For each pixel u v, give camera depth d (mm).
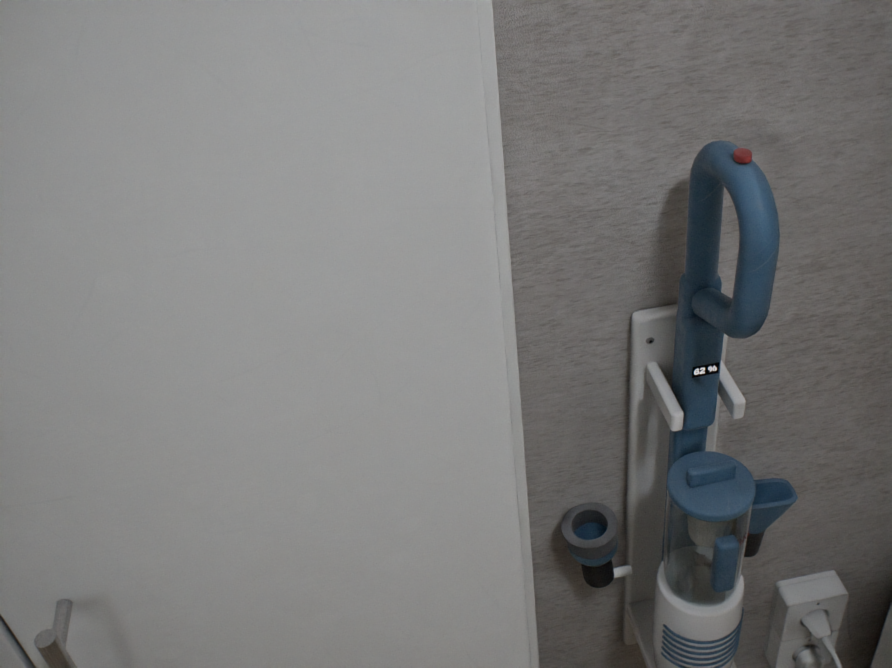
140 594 529
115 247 395
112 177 375
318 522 517
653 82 794
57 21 336
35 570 504
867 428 1111
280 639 575
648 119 815
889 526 1239
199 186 384
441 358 460
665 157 841
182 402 451
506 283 464
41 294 402
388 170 393
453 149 392
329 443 482
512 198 841
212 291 415
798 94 823
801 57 802
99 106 357
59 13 335
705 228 820
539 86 780
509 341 487
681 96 806
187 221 393
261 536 516
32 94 350
